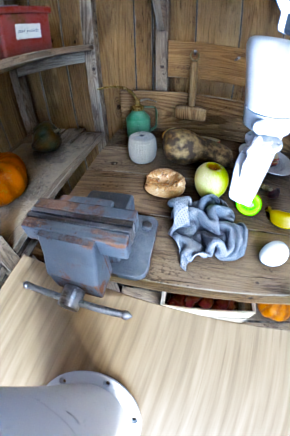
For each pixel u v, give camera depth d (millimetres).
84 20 385
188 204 367
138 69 574
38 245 350
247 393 164
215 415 151
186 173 495
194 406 162
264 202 421
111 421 104
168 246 347
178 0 367
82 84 641
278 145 253
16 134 738
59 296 233
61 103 712
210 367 194
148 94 574
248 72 192
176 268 318
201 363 199
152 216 397
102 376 183
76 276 225
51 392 90
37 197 437
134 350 214
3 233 362
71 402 89
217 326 231
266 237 353
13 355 194
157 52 474
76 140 639
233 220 357
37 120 779
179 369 196
